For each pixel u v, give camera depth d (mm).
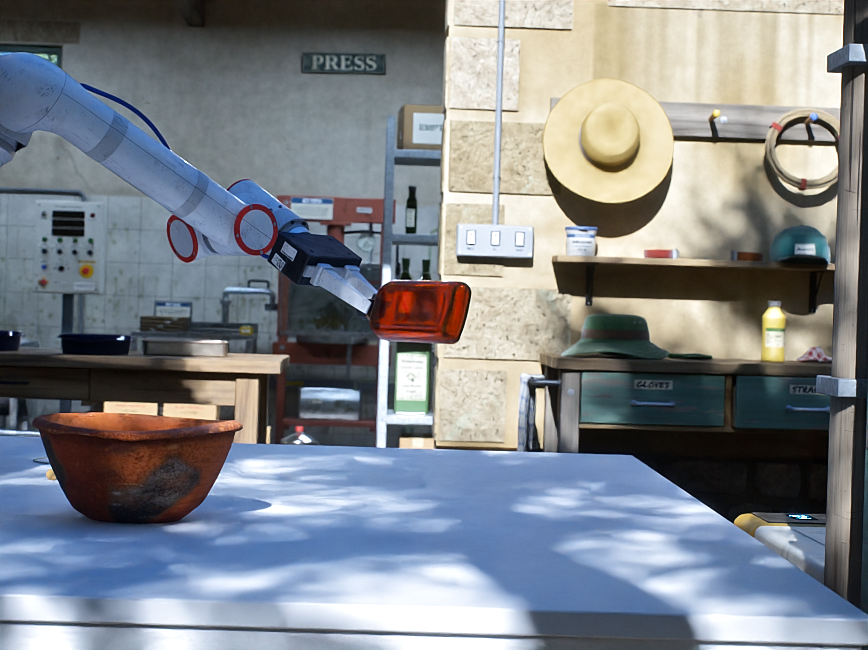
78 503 2237
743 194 5949
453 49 5904
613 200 5774
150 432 2175
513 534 2250
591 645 1700
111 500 2208
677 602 1759
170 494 2218
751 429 5455
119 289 11543
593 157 5767
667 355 5528
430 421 8176
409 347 8332
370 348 10923
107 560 1920
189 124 11554
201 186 2867
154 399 6186
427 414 8334
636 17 5931
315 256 2946
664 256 5810
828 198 5960
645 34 5933
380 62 11571
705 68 5943
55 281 10732
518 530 2292
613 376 5428
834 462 2315
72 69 11522
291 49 11574
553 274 5931
